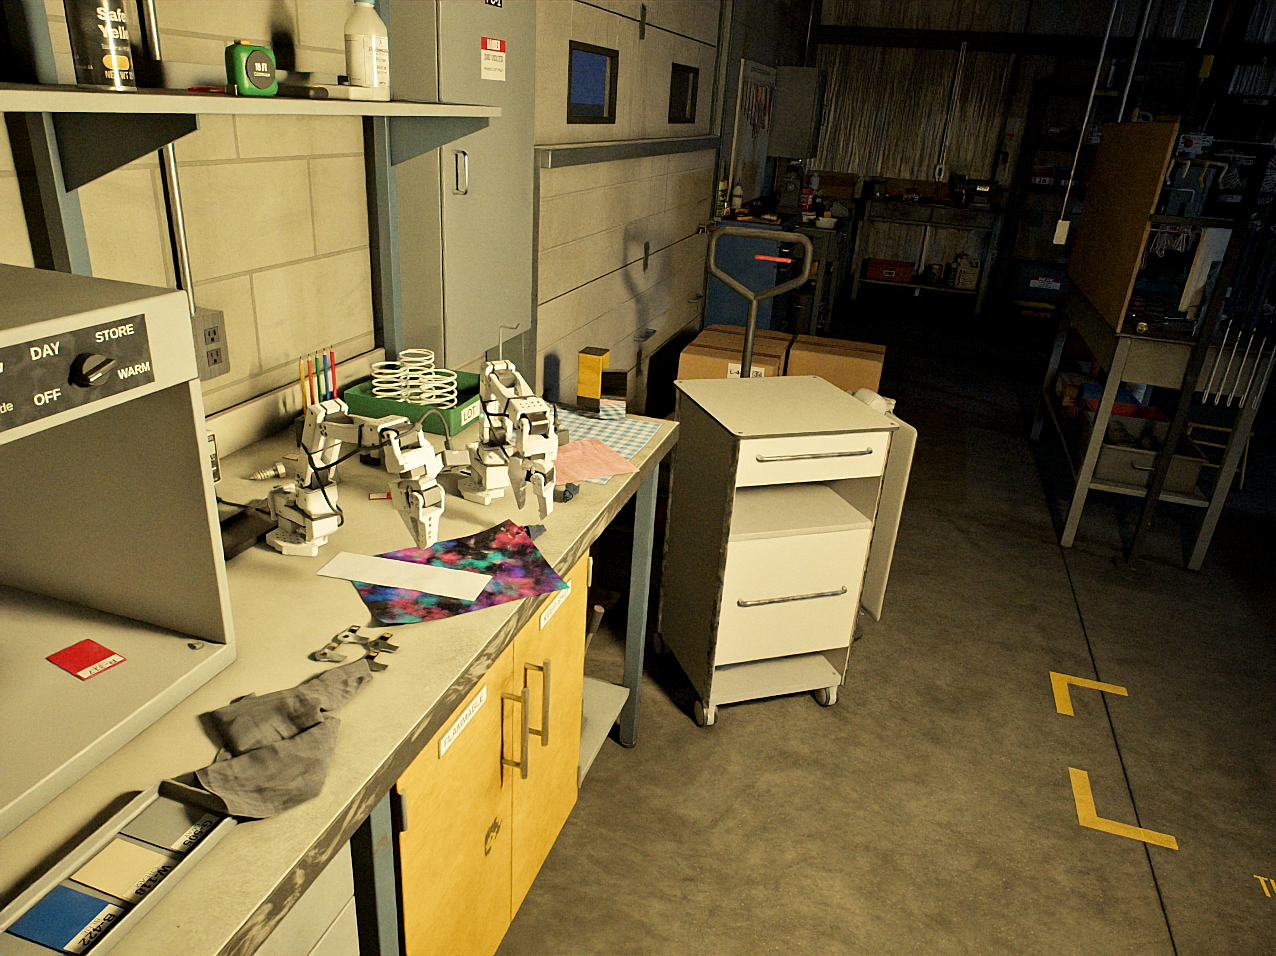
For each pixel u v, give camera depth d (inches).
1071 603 125.80
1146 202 123.79
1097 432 134.15
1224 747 98.12
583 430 75.81
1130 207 132.83
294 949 35.79
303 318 74.06
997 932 73.68
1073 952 72.36
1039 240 326.36
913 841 82.37
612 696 87.44
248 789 35.08
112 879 30.86
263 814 33.99
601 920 72.27
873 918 74.17
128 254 56.47
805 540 88.41
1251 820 87.81
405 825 42.83
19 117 48.22
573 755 70.57
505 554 54.43
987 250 322.64
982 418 202.39
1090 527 150.43
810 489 96.92
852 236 346.01
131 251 56.64
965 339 275.35
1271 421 215.03
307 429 48.95
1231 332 133.44
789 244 209.54
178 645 42.01
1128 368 129.90
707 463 88.33
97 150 47.00
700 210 179.64
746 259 198.37
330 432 47.76
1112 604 126.30
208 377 62.01
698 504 91.35
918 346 262.82
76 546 43.02
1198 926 75.56
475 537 56.41
